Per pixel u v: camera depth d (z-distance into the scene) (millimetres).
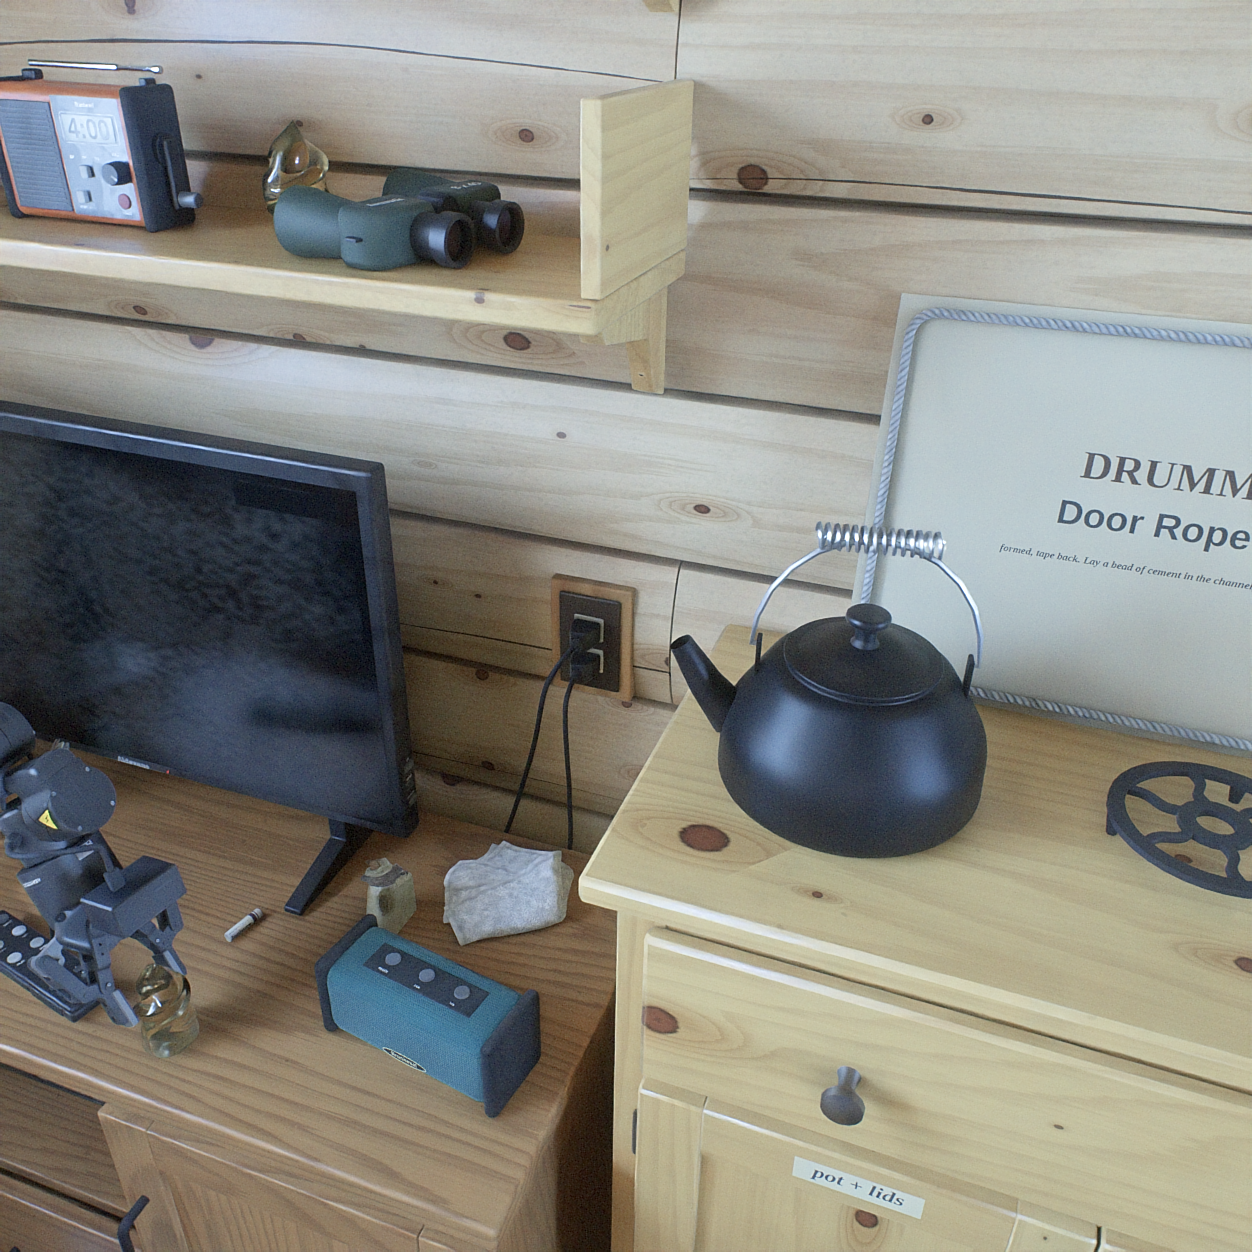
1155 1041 682
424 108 994
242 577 1096
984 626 971
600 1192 1275
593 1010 1077
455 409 1131
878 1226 886
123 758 1303
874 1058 789
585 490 1115
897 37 840
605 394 1078
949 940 746
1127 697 948
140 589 1156
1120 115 812
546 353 1071
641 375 996
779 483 1039
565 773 1311
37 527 1166
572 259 911
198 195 970
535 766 1323
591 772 1294
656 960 820
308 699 1145
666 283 925
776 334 973
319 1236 989
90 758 1415
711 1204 950
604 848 820
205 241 948
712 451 1052
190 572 1118
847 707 791
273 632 1117
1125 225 865
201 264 884
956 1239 849
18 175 991
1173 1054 680
